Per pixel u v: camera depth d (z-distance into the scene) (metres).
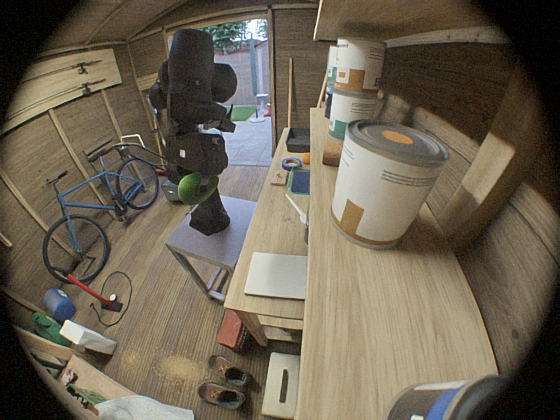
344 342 0.133
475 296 0.172
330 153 0.325
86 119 1.434
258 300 0.485
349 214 0.194
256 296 0.494
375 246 0.199
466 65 0.177
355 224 0.194
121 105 1.856
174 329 1.141
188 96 0.278
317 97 1.996
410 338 0.128
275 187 0.869
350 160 0.167
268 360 1.021
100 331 1.037
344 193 0.191
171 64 0.253
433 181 0.139
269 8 1.356
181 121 0.304
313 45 1.604
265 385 0.906
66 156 1.295
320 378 0.114
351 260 0.193
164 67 0.281
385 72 0.483
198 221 0.855
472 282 0.182
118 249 1.657
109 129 1.769
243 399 0.782
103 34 1.155
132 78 1.897
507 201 0.142
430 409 0.058
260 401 0.835
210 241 0.834
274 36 1.586
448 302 0.145
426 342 0.122
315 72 1.803
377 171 0.145
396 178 0.139
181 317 1.212
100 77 1.406
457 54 0.189
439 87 0.253
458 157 0.228
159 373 0.904
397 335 0.132
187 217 0.953
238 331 0.869
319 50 1.631
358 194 0.172
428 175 0.131
